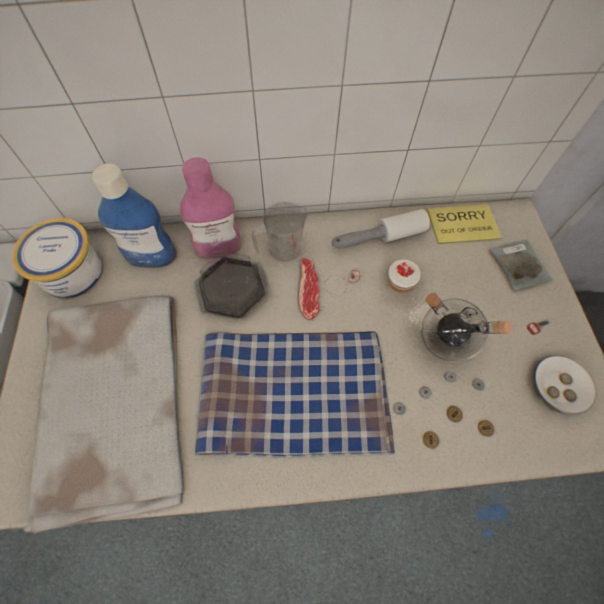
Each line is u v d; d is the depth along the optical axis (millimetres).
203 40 586
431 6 570
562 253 1241
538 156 852
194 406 742
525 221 935
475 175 889
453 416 727
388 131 763
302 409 732
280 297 847
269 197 898
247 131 736
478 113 742
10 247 937
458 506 1438
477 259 887
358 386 750
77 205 865
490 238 909
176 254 899
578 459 692
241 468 692
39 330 816
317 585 1332
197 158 703
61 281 783
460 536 1394
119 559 1370
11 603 1312
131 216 734
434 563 1357
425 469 688
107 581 1340
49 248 790
